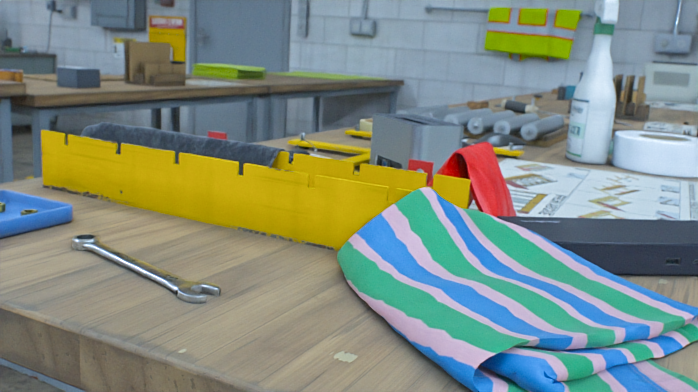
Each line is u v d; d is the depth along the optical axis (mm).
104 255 547
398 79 5023
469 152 698
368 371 389
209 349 404
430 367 399
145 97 2814
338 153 1142
